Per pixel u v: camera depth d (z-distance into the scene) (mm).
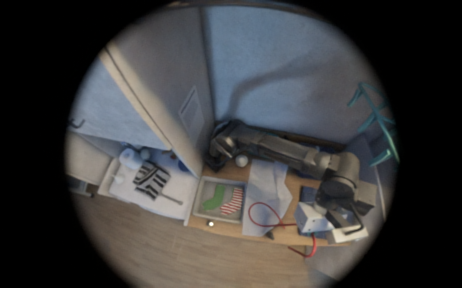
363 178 553
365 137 578
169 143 343
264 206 628
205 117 608
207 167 725
